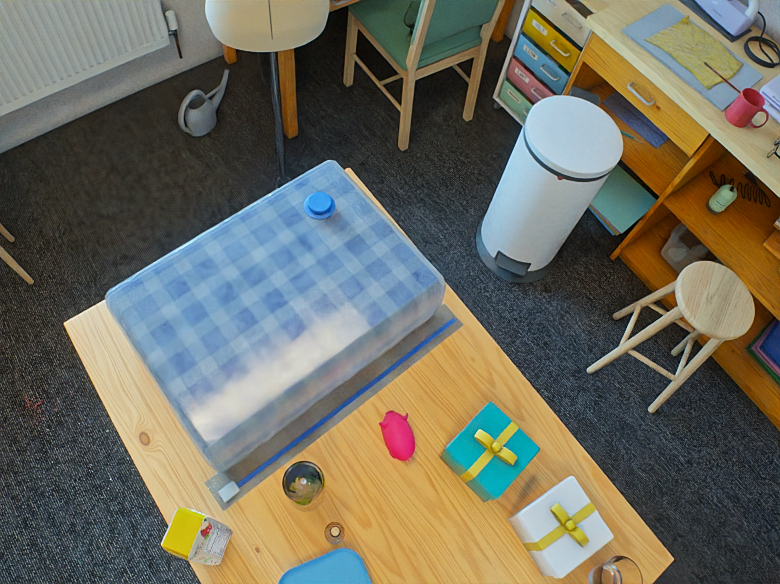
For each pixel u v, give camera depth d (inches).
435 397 49.68
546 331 91.50
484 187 103.70
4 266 86.90
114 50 92.25
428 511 45.16
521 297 93.92
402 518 44.71
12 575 67.36
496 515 45.51
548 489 46.87
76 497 72.69
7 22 77.30
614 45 74.87
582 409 85.94
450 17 84.09
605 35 75.22
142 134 101.69
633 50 73.54
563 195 76.77
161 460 44.78
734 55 75.15
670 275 95.30
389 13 94.86
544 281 95.80
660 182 84.99
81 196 94.34
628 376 89.24
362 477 45.90
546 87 105.28
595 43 78.29
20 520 70.47
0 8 75.21
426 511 45.15
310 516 44.07
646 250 97.18
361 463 46.42
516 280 94.99
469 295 93.11
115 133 101.23
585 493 46.99
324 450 46.60
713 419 87.18
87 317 49.66
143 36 93.80
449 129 109.40
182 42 104.51
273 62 71.19
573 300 94.67
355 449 46.90
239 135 103.66
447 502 45.63
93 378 47.20
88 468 74.59
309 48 116.14
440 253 96.24
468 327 53.11
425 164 104.76
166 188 96.77
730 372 90.46
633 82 76.42
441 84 114.95
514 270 92.55
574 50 89.30
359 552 43.20
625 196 104.55
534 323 91.95
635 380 89.03
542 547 40.95
